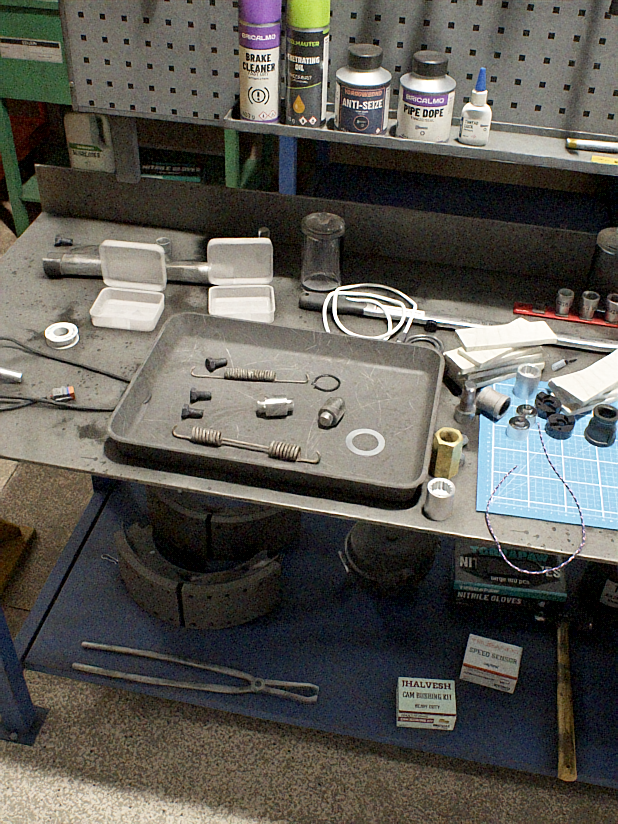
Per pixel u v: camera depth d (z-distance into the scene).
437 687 1.768
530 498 1.243
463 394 1.336
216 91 1.530
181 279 1.615
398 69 1.444
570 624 1.925
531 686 1.831
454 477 1.274
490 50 1.396
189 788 1.842
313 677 1.834
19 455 1.281
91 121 3.377
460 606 1.979
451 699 1.748
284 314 1.564
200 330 1.490
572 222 3.305
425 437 1.287
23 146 3.607
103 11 1.480
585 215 3.349
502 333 1.416
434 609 1.971
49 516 2.395
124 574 1.946
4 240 3.456
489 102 1.448
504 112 1.453
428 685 1.771
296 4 1.325
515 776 1.882
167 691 1.799
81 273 1.622
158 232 1.763
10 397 1.355
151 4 1.457
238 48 1.475
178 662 1.844
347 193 3.419
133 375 1.425
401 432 1.338
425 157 3.580
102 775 1.857
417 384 1.425
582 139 1.452
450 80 1.380
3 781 1.838
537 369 1.392
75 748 1.900
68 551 2.063
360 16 1.404
